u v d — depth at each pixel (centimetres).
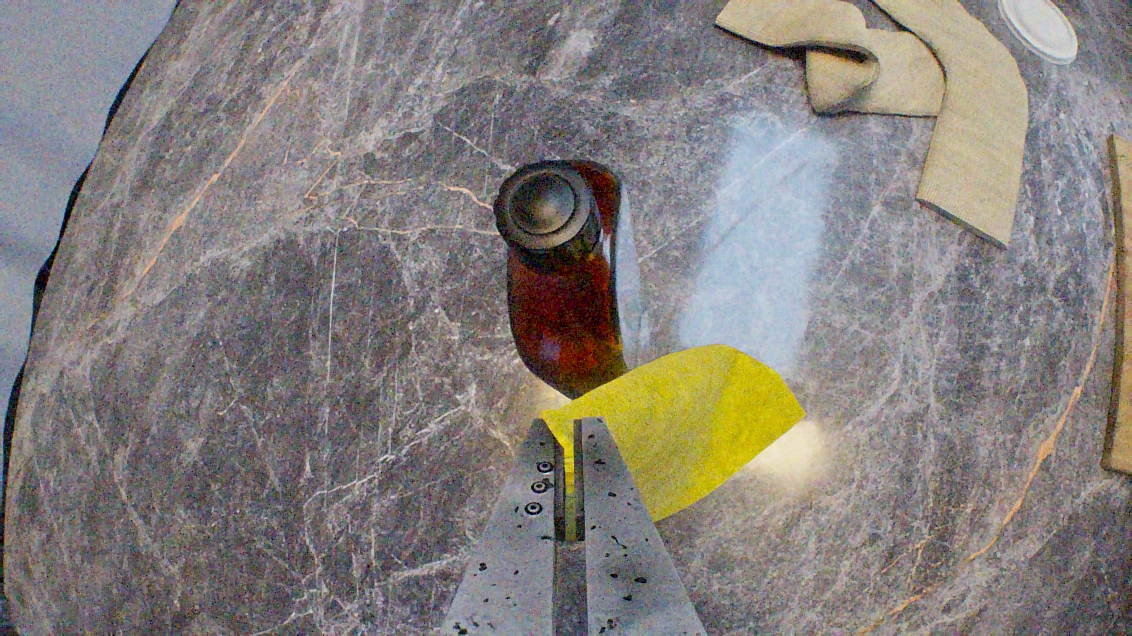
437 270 42.5
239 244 45.8
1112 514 30.7
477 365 40.5
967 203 37.3
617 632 10.0
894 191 39.2
